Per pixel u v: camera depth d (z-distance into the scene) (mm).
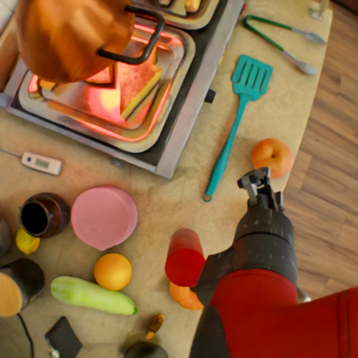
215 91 525
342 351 118
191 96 512
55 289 526
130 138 500
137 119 516
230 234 559
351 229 1377
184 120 512
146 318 566
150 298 567
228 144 538
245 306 203
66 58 307
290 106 556
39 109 509
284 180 554
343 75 1395
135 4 509
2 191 593
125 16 322
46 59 306
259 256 252
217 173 540
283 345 148
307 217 1398
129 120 517
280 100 557
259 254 255
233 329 186
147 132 496
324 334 134
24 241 535
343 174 1388
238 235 309
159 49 516
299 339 144
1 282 462
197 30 513
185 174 567
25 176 589
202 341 193
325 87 1403
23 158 572
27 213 499
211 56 511
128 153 517
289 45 558
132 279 570
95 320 573
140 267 569
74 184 581
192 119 511
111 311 525
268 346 155
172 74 498
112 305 521
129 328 568
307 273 1390
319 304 160
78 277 577
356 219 1376
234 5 510
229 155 563
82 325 575
